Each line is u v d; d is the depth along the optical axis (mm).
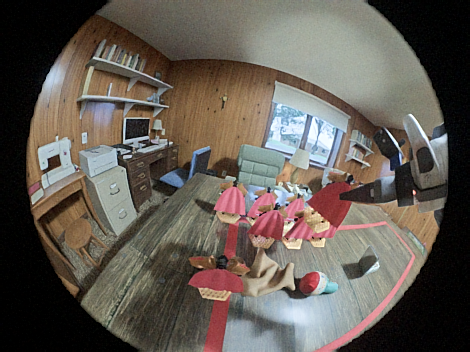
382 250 175
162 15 334
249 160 1476
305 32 524
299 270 217
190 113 1869
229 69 1595
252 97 1744
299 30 530
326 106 1628
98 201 552
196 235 295
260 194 372
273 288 149
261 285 170
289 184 1658
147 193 1297
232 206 375
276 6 302
